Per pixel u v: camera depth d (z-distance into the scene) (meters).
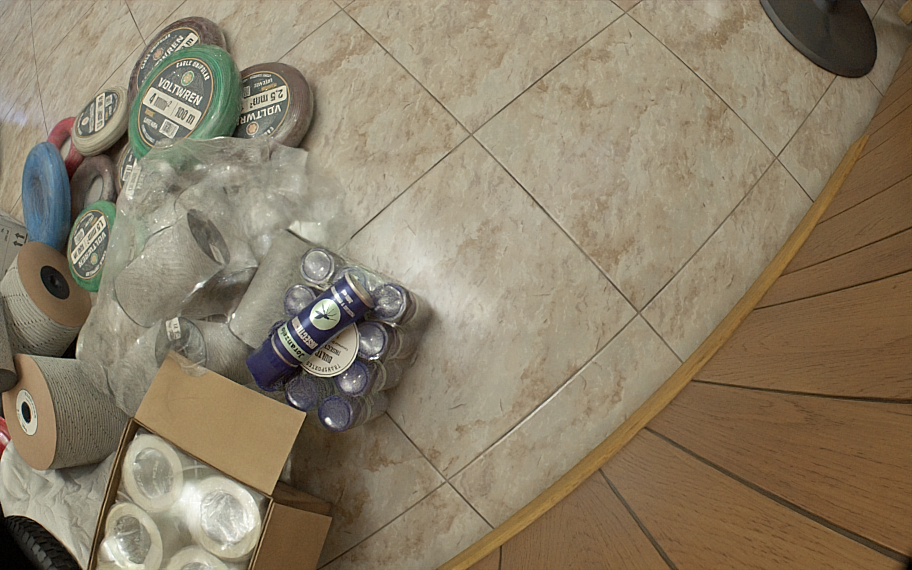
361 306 0.622
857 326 0.378
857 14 0.899
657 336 0.810
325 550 0.762
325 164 0.930
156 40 0.977
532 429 0.793
